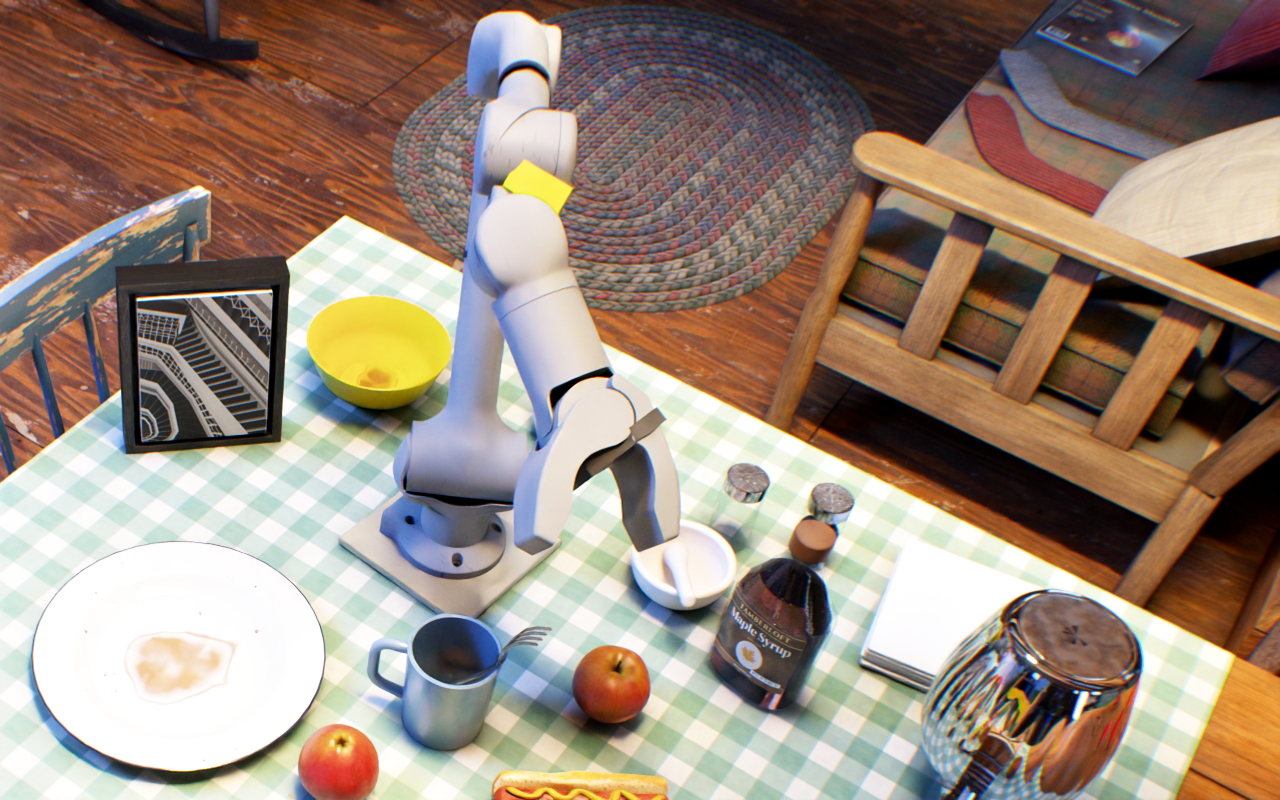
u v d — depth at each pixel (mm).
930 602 1474
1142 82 2835
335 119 3332
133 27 3481
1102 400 2380
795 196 3254
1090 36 2919
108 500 1527
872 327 2524
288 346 1693
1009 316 2398
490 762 1354
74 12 3544
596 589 1493
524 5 3696
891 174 2283
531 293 1135
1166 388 2268
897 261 2464
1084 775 1222
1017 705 1195
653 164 3293
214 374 1507
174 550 1464
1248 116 2778
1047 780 1219
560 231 1134
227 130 3279
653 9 3716
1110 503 2716
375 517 1523
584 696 1353
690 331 2947
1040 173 2609
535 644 1234
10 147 3189
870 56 3647
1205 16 3012
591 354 1137
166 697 1372
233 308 1449
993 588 1491
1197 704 1449
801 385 2639
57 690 1350
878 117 3478
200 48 3358
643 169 3281
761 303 3017
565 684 1416
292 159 3226
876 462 2745
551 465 1116
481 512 1438
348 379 1657
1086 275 2238
